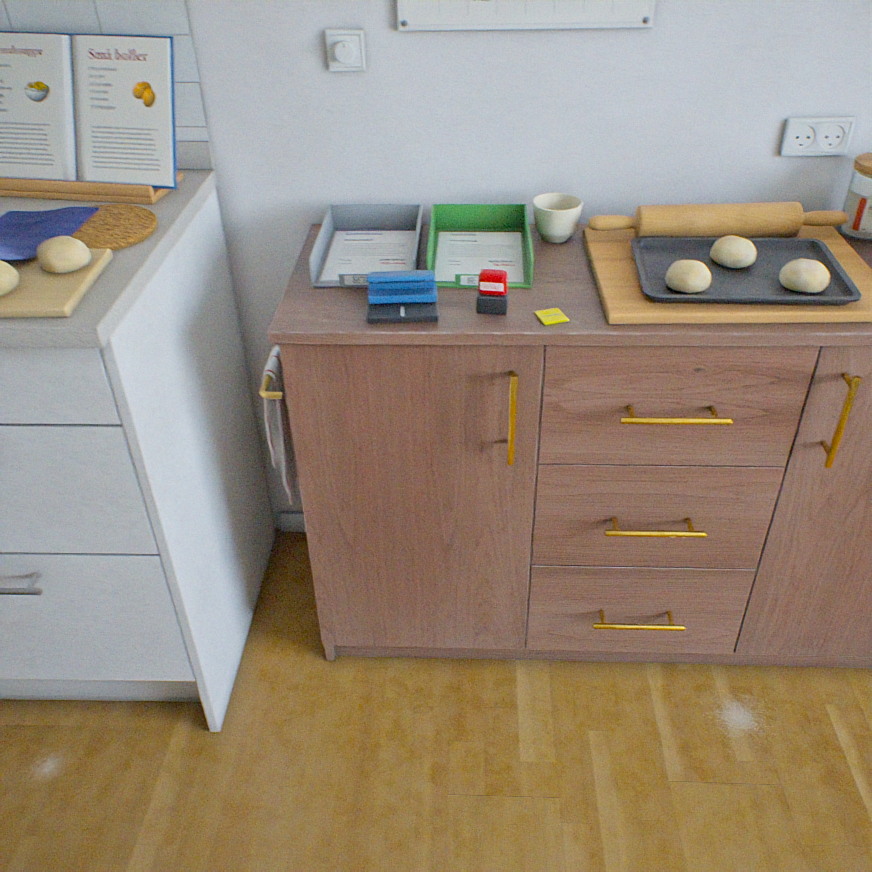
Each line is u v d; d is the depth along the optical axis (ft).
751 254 4.489
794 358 4.232
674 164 5.080
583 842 4.792
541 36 4.697
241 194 5.288
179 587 4.636
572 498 4.818
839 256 4.654
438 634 5.539
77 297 3.747
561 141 5.024
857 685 5.619
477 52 4.756
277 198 5.294
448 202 5.267
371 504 4.900
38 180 4.750
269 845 4.808
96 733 5.414
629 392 4.384
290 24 4.709
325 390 4.447
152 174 4.744
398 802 4.999
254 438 6.178
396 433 4.594
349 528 5.017
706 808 4.945
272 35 4.746
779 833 4.824
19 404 3.950
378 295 4.290
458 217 5.140
